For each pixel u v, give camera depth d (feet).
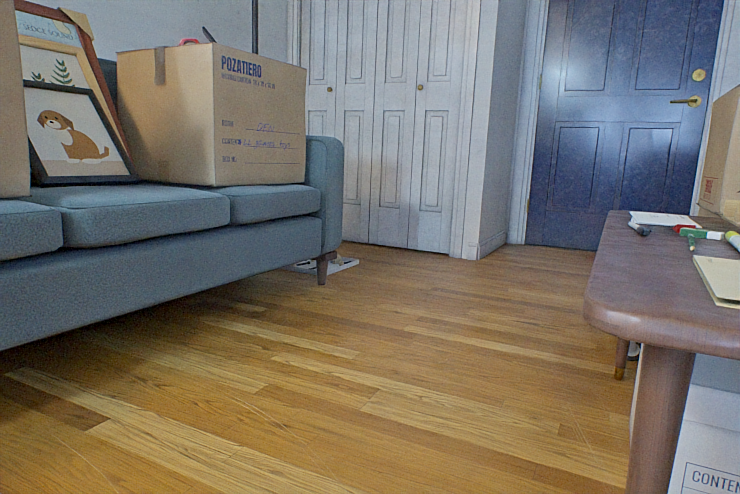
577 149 10.076
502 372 4.234
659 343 1.247
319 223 6.257
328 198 6.325
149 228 3.924
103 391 3.615
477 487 2.734
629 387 4.051
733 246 2.455
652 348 1.448
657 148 9.452
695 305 1.362
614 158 9.792
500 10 8.313
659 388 1.443
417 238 9.436
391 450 3.043
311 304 5.902
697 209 9.270
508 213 10.870
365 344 4.728
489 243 9.494
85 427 3.148
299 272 7.446
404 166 9.335
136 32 6.957
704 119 9.114
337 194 6.443
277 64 5.497
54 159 4.229
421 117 9.045
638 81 9.428
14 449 2.893
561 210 10.407
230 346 4.540
